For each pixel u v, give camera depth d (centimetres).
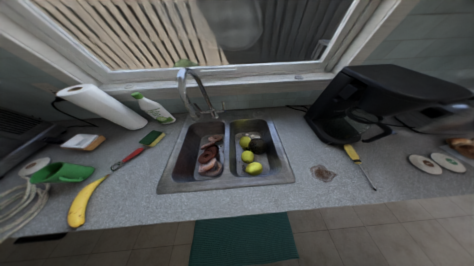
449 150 46.0
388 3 32.9
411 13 33.8
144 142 49.3
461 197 100.9
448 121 44.1
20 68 39.2
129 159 46.8
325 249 81.0
